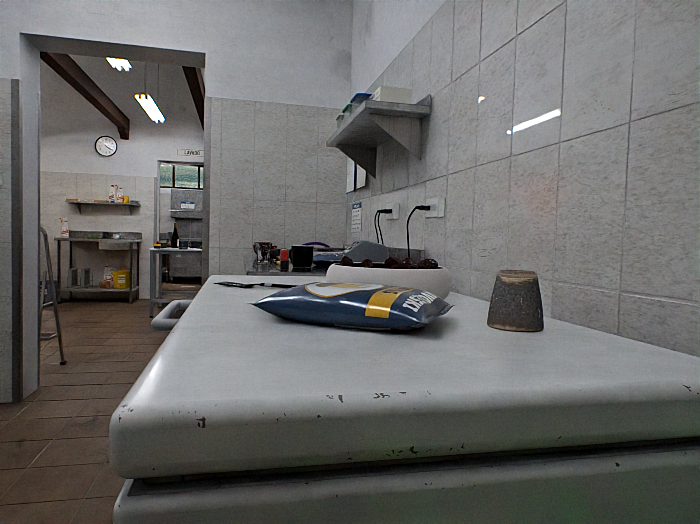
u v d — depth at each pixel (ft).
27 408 9.062
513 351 1.994
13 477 6.531
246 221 10.135
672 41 2.646
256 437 1.277
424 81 6.220
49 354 13.025
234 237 10.098
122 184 24.067
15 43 9.049
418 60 6.449
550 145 3.682
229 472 1.332
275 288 4.134
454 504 1.416
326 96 10.381
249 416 1.276
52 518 5.633
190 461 1.243
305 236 10.425
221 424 1.257
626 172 2.948
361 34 9.610
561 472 1.496
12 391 9.325
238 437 1.267
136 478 1.241
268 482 1.326
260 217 10.195
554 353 1.980
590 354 1.981
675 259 2.603
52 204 23.425
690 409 1.588
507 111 4.270
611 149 3.066
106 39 9.384
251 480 1.329
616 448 1.612
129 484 1.308
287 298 2.477
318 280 5.033
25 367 9.590
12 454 7.196
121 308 21.205
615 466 1.540
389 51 7.764
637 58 2.877
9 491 6.179
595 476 1.519
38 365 10.207
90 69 23.496
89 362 12.348
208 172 9.912
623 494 1.546
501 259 4.321
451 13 5.454
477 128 4.806
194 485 1.293
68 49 9.840
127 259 24.300
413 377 1.571
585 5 3.323
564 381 1.577
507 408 1.440
